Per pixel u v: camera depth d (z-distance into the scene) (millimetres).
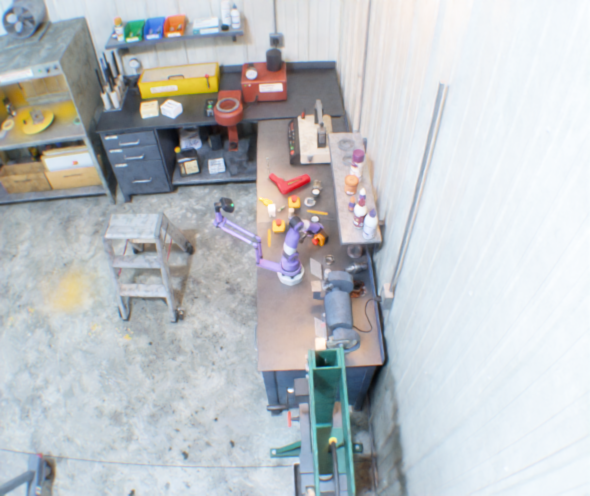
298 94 3814
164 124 3643
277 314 2716
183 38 3475
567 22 710
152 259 3378
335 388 1926
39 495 2654
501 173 1096
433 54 1498
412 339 2054
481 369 1250
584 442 691
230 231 2657
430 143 1571
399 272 2268
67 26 3322
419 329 1940
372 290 2772
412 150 1868
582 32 670
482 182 1221
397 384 2356
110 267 3355
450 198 1495
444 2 1331
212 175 4274
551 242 873
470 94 1239
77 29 3294
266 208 3145
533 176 898
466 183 1292
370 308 2729
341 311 2439
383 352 2501
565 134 779
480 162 1203
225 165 4341
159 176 4116
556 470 803
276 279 2845
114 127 3652
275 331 2657
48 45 3168
